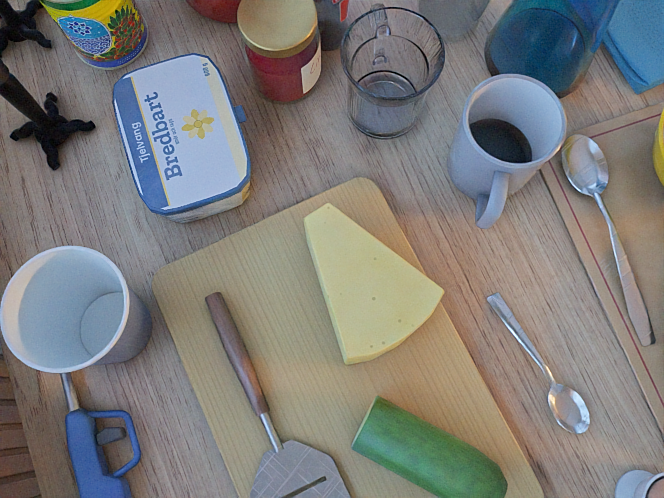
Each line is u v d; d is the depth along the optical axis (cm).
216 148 52.2
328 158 58.6
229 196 51.7
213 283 54.0
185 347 52.6
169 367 53.7
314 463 49.7
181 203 50.9
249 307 53.4
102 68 60.7
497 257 56.2
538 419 52.6
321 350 52.5
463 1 63.0
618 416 52.7
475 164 50.6
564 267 56.0
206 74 53.9
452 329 53.0
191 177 51.5
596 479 51.4
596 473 51.6
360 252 47.5
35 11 61.2
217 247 54.8
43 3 52.3
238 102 60.1
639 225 56.6
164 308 53.4
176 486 51.3
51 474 51.5
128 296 43.9
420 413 51.2
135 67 61.1
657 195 57.3
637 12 61.5
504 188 49.0
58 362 45.9
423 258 56.2
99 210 57.3
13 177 58.1
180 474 51.5
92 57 59.1
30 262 44.4
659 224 56.6
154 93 53.5
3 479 75.1
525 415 52.7
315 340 52.7
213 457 51.8
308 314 53.3
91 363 42.7
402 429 46.7
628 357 53.6
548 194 57.8
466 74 60.9
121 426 52.5
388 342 45.7
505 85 51.3
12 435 80.0
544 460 51.8
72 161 58.5
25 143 59.0
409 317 46.2
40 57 61.3
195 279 54.0
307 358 52.3
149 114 53.0
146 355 54.0
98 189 57.8
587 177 57.6
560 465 51.7
